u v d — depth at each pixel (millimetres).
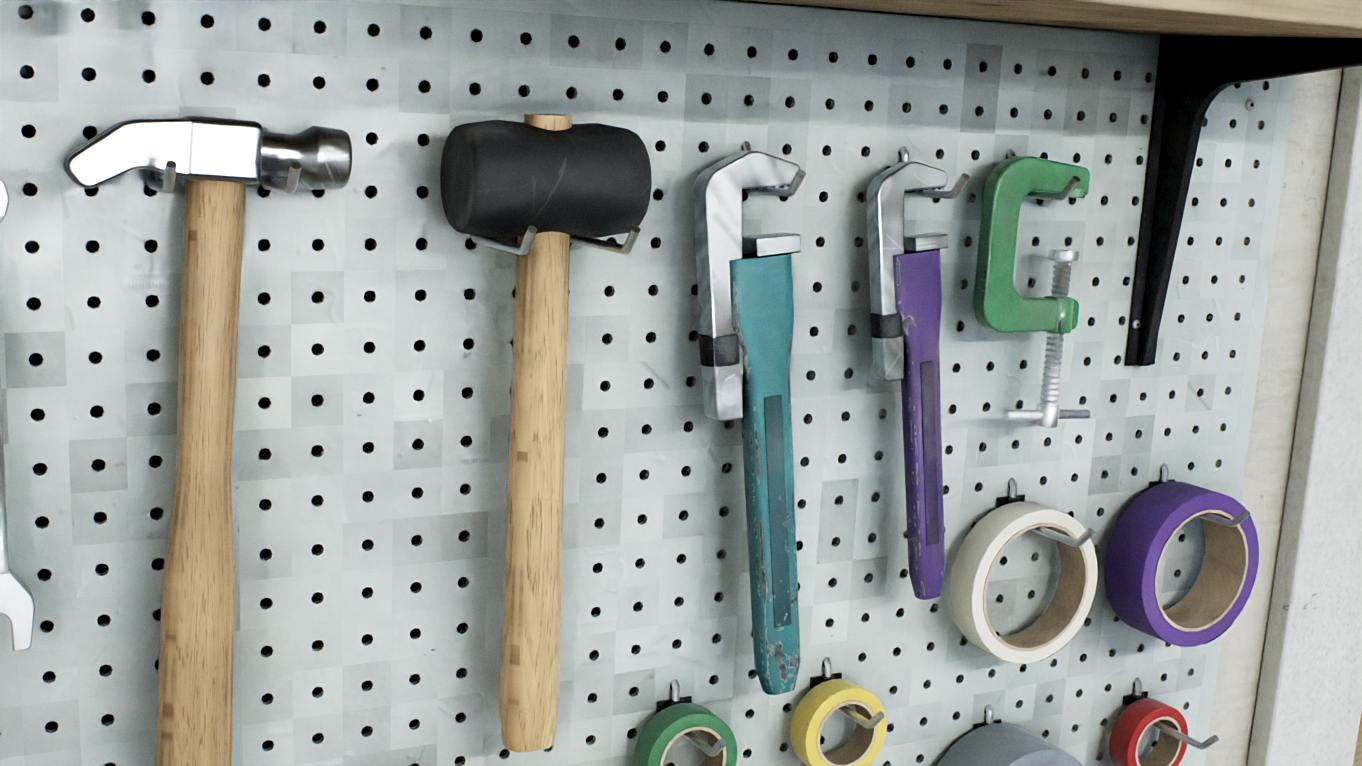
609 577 817
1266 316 1036
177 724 675
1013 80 870
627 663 833
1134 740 992
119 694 709
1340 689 1128
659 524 824
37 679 690
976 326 894
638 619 830
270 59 680
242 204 658
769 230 817
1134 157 923
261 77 702
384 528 752
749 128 799
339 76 696
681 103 778
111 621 700
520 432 730
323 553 740
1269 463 1069
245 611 728
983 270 855
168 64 661
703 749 815
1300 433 1067
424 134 743
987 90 863
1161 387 973
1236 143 959
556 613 756
